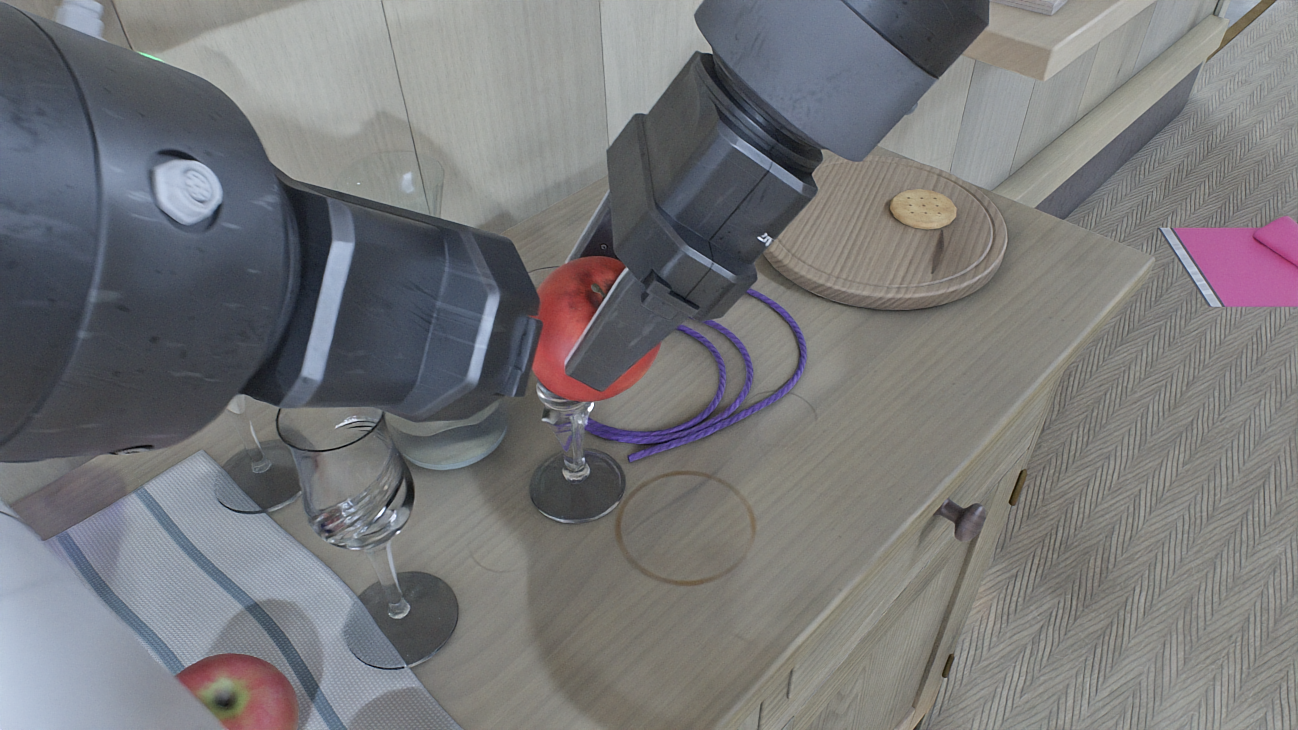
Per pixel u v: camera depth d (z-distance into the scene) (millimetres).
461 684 513
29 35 157
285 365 213
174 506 608
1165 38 2320
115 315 161
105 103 161
